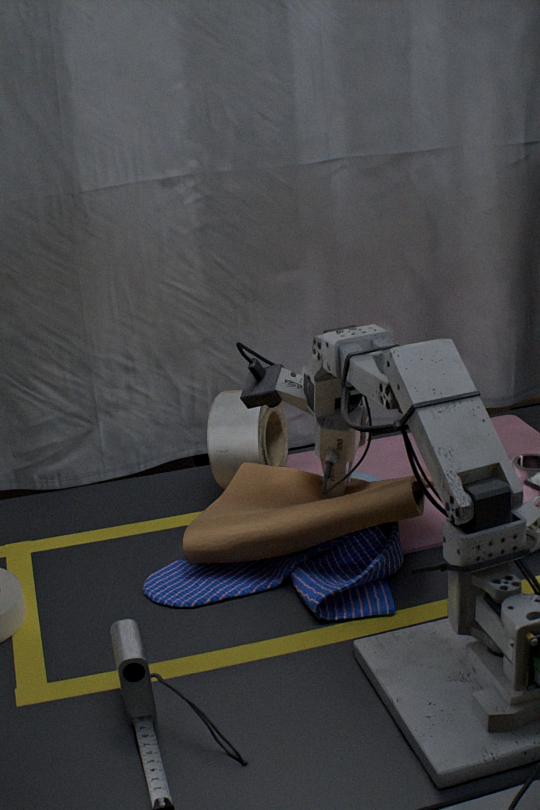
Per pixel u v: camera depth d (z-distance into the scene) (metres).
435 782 0.655
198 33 1.065
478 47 1.137
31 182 1.052
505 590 0.709
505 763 0.659
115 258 1.100
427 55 1.127
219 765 0.696
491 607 0.719
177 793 0.670
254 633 0.852
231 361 1.188
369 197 1.164
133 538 1.027
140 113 1.071
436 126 1.161
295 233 1.136
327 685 0.776
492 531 0.719
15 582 0.905
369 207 1.167
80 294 1.095
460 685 0.735
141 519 1.066
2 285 1.081
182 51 1.067
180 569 0.953
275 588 0.918
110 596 0.924
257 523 0.917
